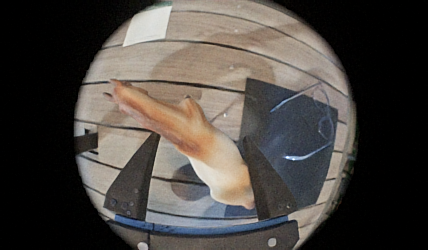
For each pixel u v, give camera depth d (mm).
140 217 60
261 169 99
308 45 241
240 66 229
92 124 206
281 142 250
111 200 56
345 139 284
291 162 258
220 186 116
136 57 205
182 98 225
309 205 286
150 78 214
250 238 54
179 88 222
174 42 210
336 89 266
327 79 254
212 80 227
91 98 199
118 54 197
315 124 257
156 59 211
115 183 65
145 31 197
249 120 238
